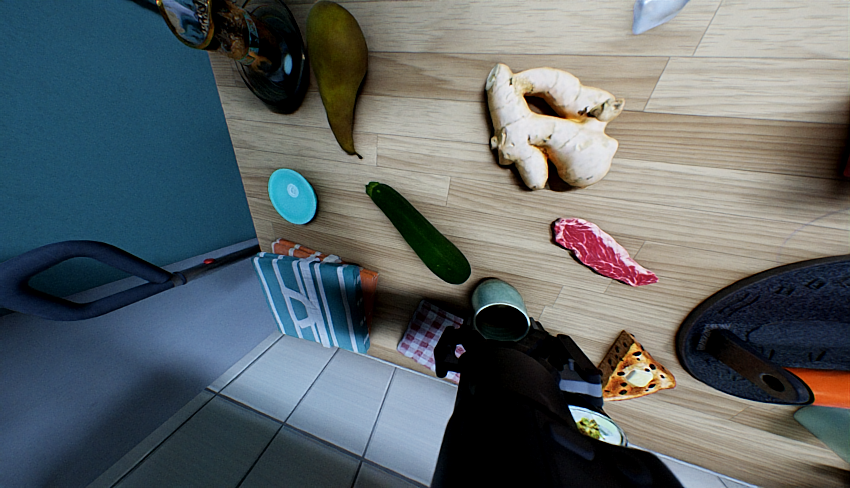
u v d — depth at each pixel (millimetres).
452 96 208
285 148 283
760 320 211
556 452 71
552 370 145
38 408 293
